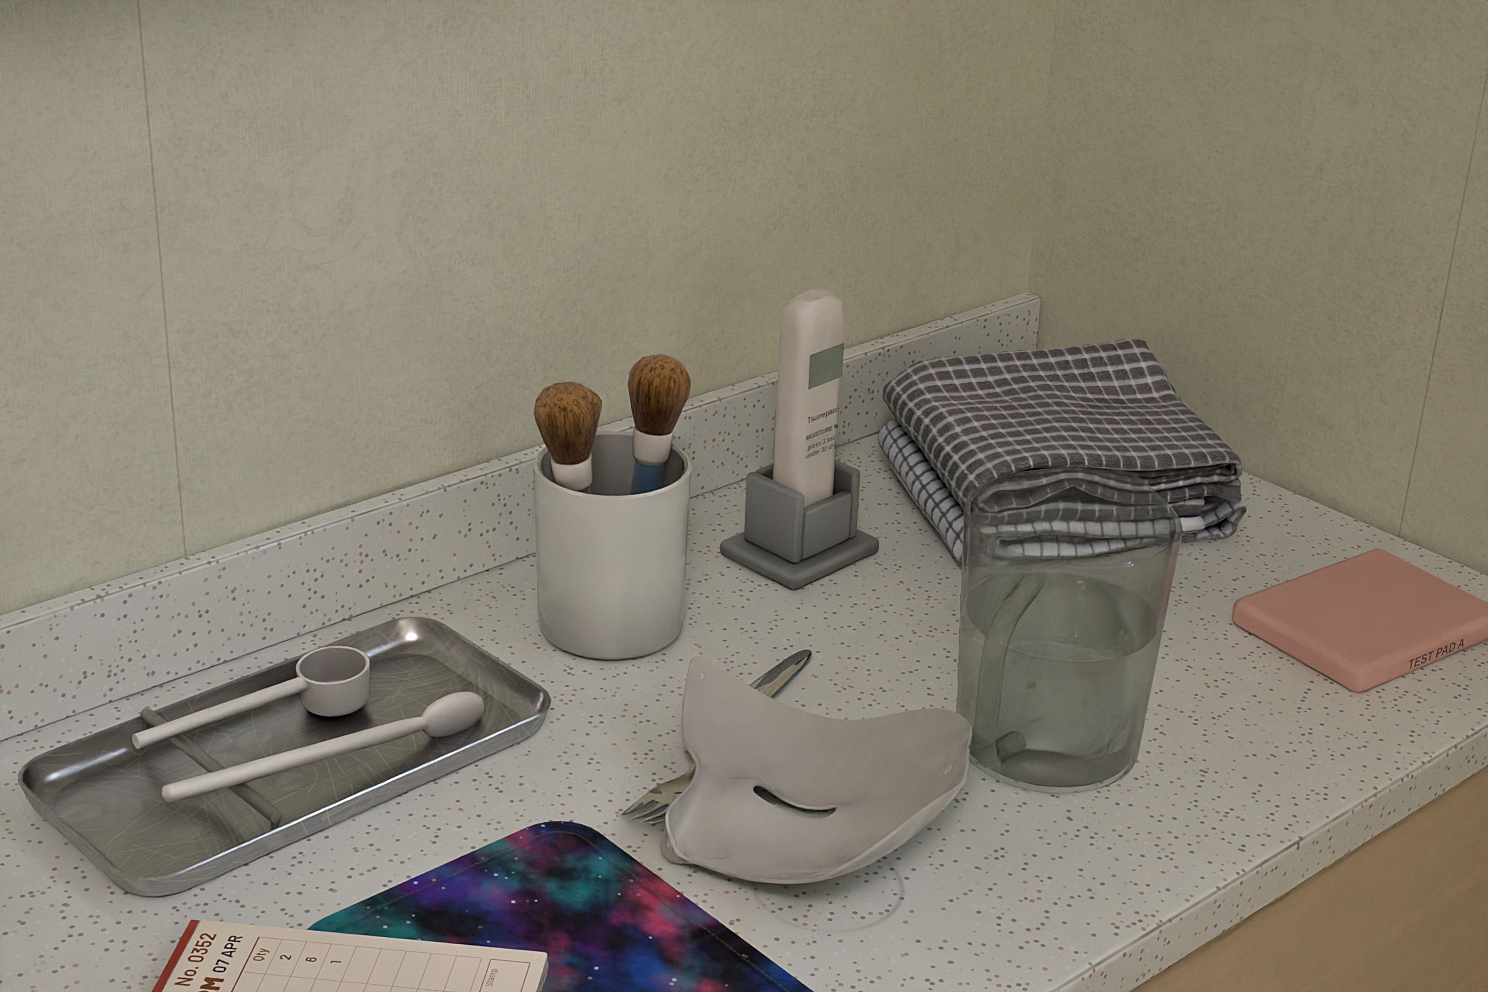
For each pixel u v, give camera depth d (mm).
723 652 1126
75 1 937
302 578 1110
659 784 1016
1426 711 1100
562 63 1125
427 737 1040
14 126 939
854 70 1270
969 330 1401
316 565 1113
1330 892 1062
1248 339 1325
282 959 877
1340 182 1246
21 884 930
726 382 1291
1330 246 1263
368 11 1036
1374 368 1262
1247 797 1024
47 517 1017
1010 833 991
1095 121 1370
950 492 1237
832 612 1169
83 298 990
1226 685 1116
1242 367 1335
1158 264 1363
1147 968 939
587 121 1149
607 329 1212
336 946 885
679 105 1189
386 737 1013
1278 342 1309
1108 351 1317
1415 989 1178
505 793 1004
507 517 1190
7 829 965
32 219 959
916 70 1305
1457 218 1196
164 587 1056
